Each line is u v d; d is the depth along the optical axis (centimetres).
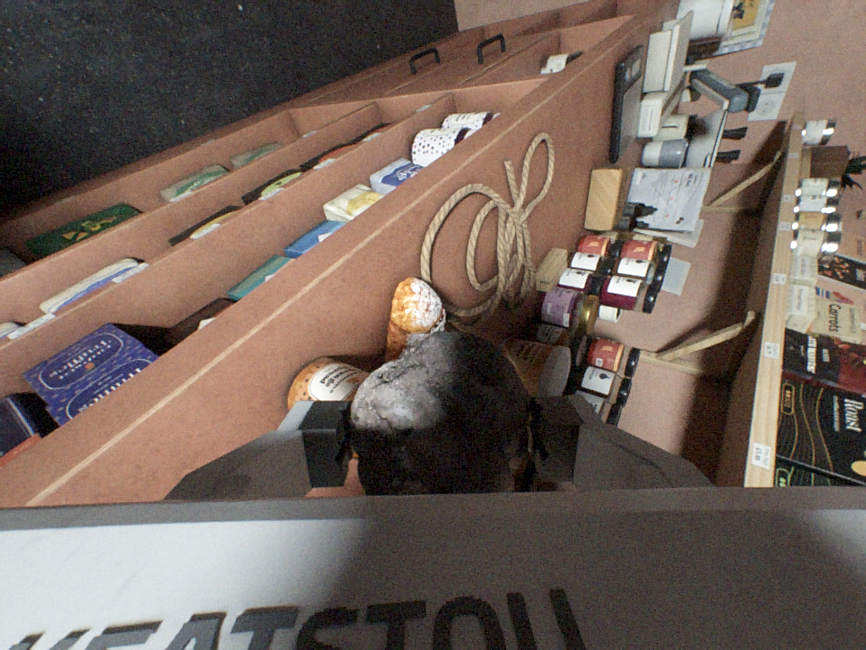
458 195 39.9
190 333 41.9
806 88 127.8
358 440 9.7
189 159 87.2
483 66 88.1
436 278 41.7
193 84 97.3
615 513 5.5
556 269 65.4
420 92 79.5
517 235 52.5
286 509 5.7
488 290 52.5
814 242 77.3
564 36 105.5
